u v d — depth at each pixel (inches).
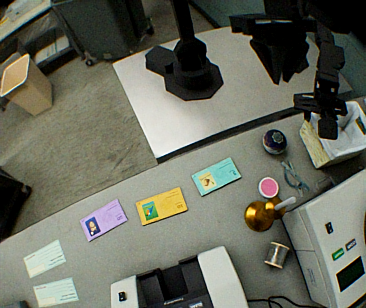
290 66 10.15
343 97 27.60
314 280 20.28
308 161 25.22
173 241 26.59
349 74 27.33
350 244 16.28
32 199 70.09
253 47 9.76
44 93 67.83
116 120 68.73
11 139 75.35
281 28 7.78
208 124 27.99
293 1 5.92
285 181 25.45
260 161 26.16
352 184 16.95
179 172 27.41
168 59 27.75
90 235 27.91
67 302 27.58
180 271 25.54
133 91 30.14
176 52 22.94
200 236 26.22
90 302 27.14
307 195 24.83
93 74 72.96
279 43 8.33
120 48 61.72
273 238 24.96
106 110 69.79
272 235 25.02
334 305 16.70
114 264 27.26
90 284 27.40
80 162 68.76
